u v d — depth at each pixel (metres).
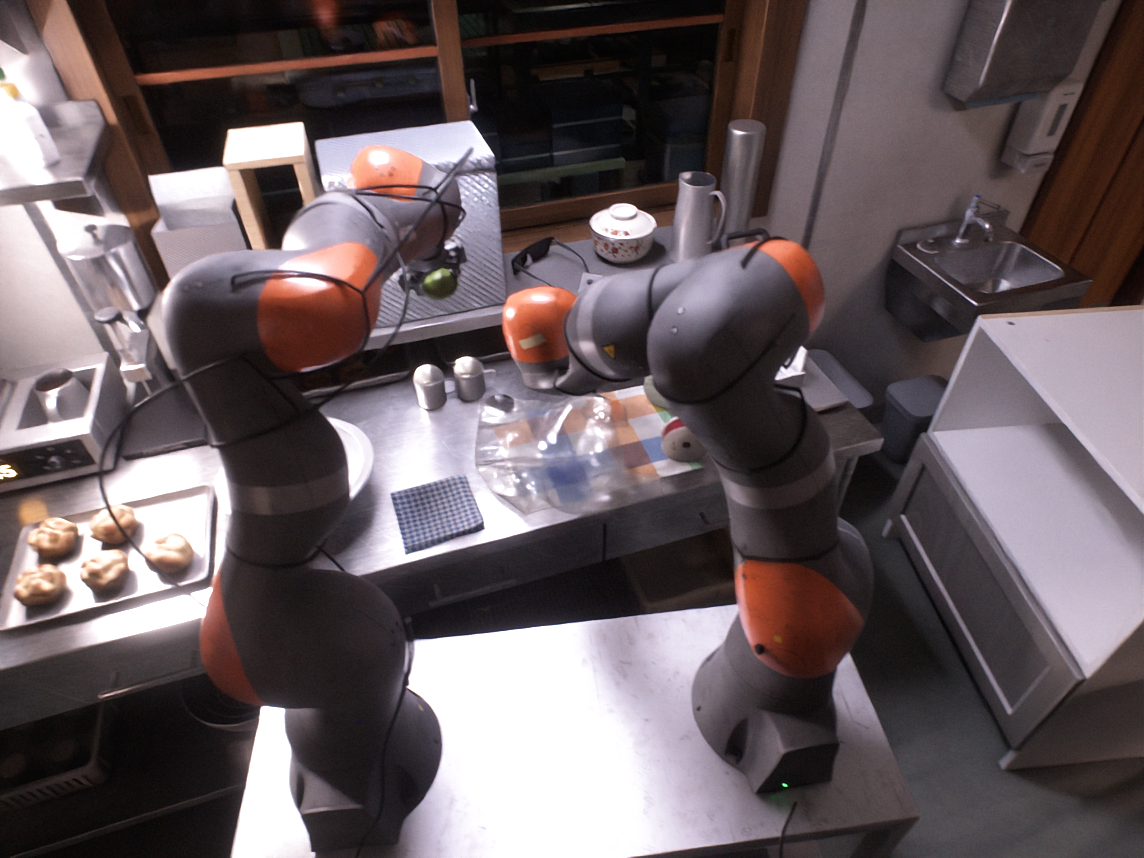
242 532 0.828
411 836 1.092
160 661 1.299
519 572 1.472
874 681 2.037
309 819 0.992
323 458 0.828
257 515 0.813
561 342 1.046
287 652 0.852
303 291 0.745
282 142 1.360
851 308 2.357
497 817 1.110
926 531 2.122
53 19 1.244
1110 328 1.785
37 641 1.196
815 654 0.889
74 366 1.550
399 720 1.057
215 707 1.730
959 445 2.035
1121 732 1.763
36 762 1.685
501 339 1.807
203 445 1.534
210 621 0.869
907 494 2.199
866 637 2.139
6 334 1.562
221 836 1.753
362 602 0.905
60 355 1.628
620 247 1.717
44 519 1.387
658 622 1.358
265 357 0.767
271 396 0.822
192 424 1.553
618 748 1.187
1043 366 1.676
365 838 1.056
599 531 1.469
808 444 0.806
